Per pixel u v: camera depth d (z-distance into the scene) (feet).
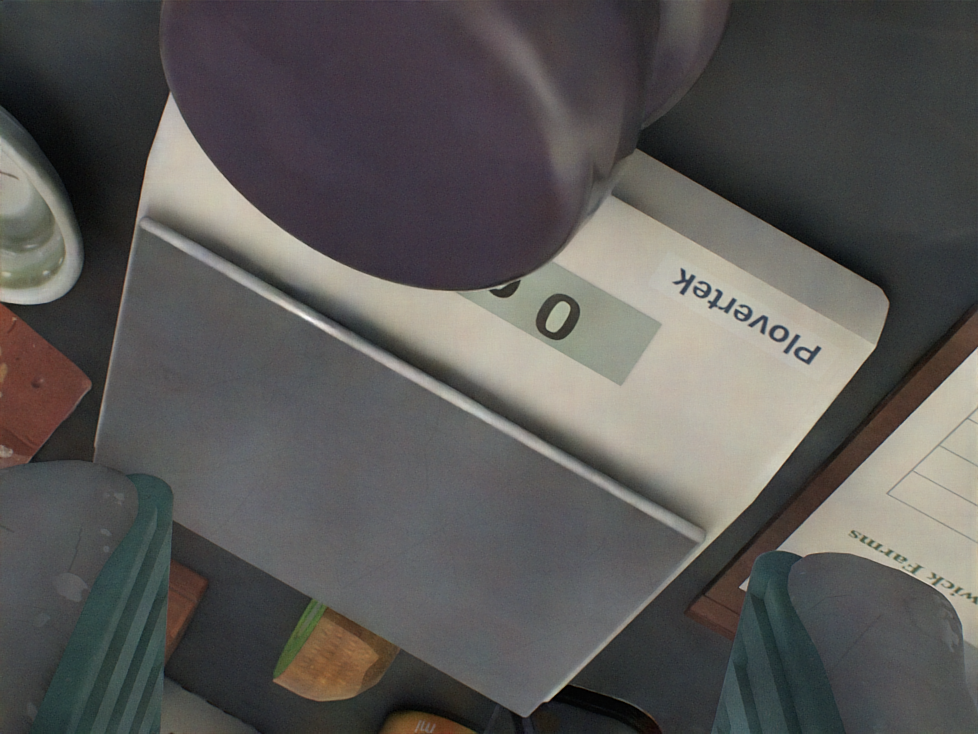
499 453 1.380
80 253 1.604
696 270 1.234
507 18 0.810
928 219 1.208
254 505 1.645
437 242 0.948
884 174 1.193
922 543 1.489
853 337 1.227
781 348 1.251
